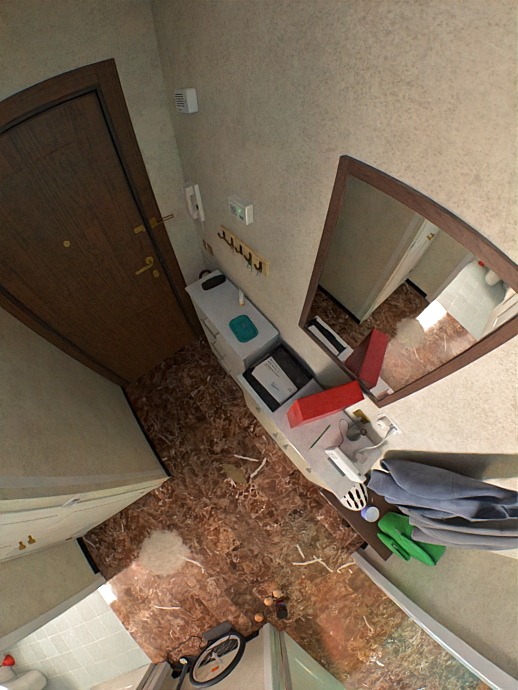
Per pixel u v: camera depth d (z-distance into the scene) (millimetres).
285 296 967
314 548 1397
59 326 1137
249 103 465
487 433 430
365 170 359
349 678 732
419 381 549
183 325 2017
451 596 513
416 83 202
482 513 345
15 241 682
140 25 403
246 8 253
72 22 273
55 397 930
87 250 984
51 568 860
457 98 177
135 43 452
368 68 233
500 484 432
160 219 1159
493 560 505
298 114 398
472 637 284
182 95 572
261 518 1530
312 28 229
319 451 1006
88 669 630
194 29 367
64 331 1185
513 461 374
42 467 587
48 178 630
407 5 119
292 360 1235
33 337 992
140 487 1273
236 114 525
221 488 1645
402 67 198
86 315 1240
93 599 1043
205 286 1319
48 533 775
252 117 494
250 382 1174
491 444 428
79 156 659
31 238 732
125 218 1019
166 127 810
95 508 965
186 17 343
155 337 1859
